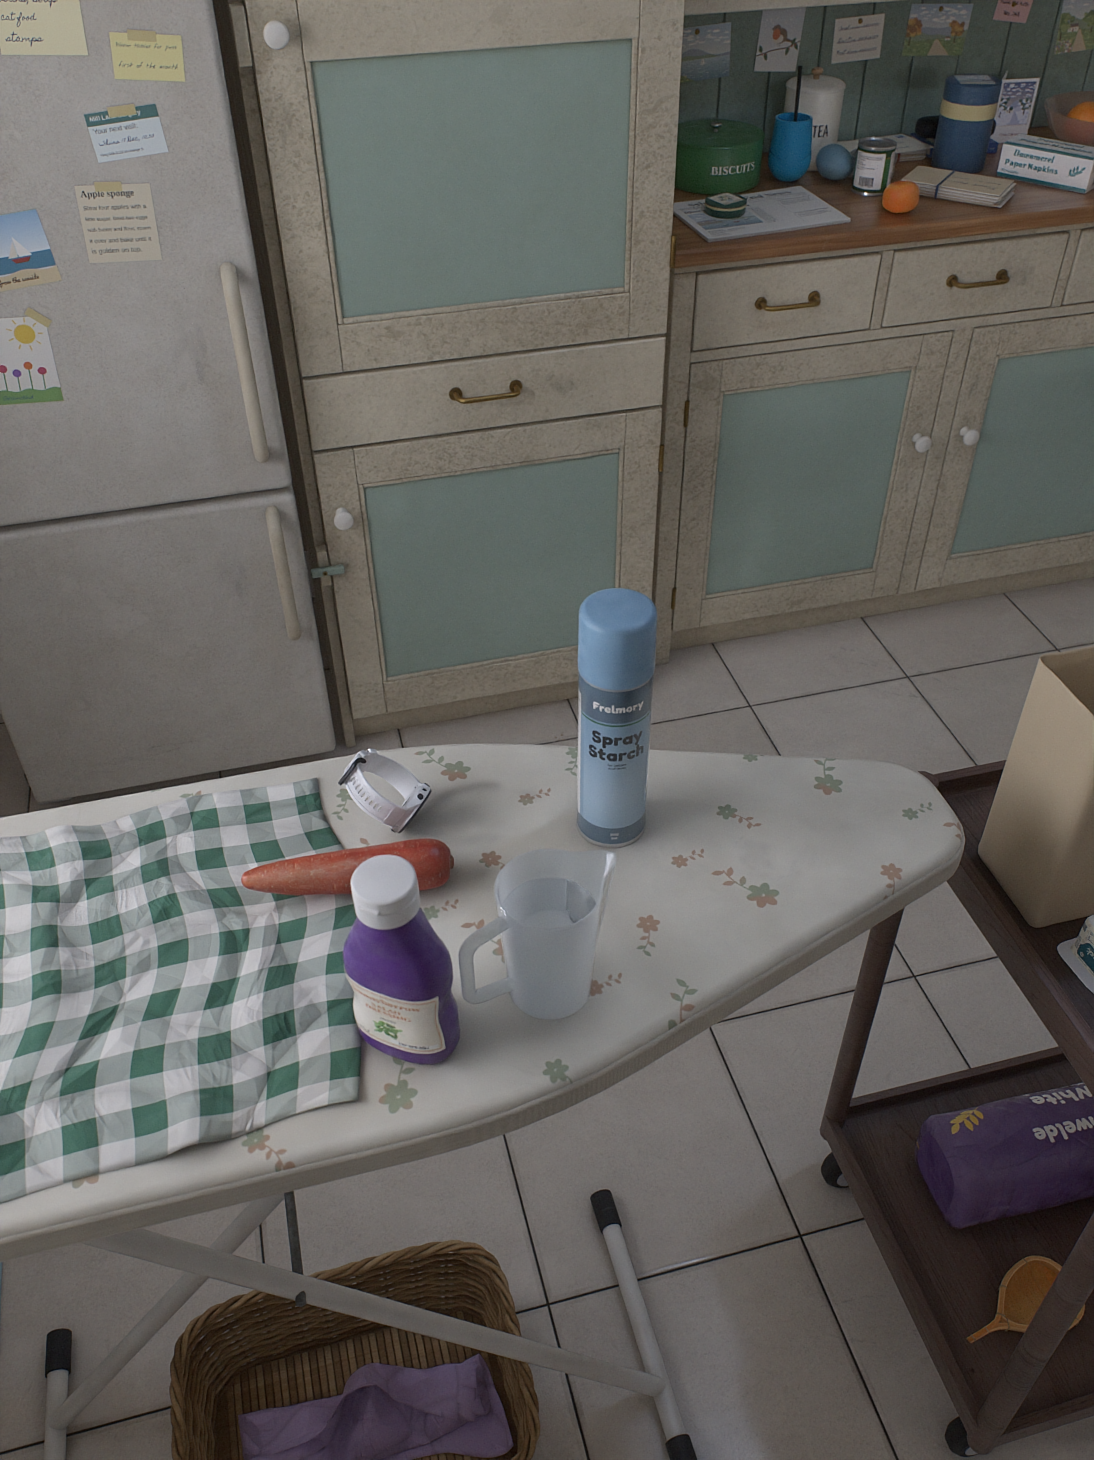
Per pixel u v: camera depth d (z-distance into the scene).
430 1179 1.727
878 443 2.396
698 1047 1.887
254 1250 1.651
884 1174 1.590
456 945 0.903
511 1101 0.807
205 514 1.939
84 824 1.002
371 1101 0.806
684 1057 1.873
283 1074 0.820
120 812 1.012
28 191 1.584
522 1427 1.410
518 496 2.134
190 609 2.042
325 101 1.659
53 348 1.717
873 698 2.518
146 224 1.644
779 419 2.302
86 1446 1.471
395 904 0.722
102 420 1.800
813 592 2.591
